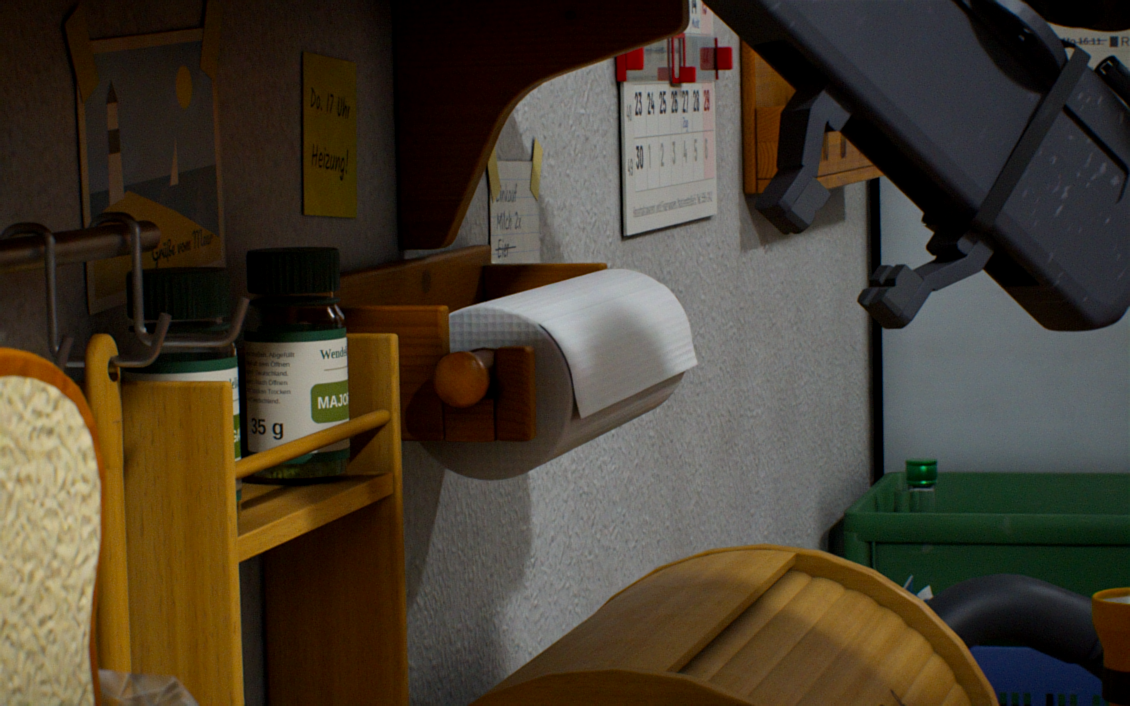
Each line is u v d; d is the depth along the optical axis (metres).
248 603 1.313
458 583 1.628
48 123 1.107
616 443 1.986
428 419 1.323
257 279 1.260
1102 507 2.984
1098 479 2.982
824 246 2.794
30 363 0.352
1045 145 1.049
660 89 2.092
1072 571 2.714
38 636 0.354
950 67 1.032
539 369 1.339
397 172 1.523
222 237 1.278
